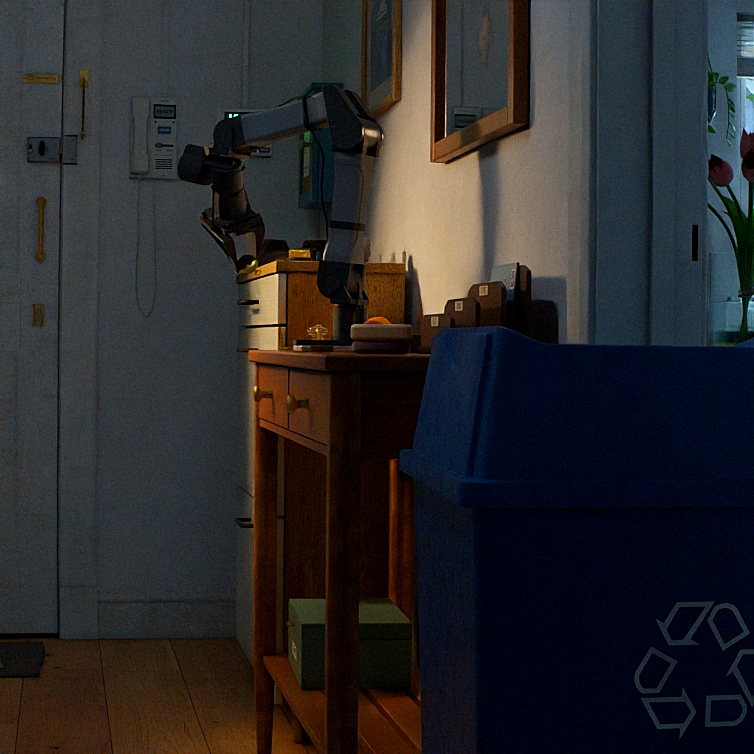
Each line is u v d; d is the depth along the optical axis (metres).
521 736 1.717
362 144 3.021
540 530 1.707
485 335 1.755
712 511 1.729
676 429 1.728
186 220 4.797
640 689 1.729
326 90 3.037
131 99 4.740
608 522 1.716
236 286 4.826
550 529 1.709
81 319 4.734
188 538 4.818
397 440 2.459
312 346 2.858
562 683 1.720
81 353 4.736
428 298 3.412
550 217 2.557
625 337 2.337
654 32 2.322
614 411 1.724
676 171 2.345
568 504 1.691
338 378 2.434
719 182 2.627
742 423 1.737
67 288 4.728
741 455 1.732
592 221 2.331
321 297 3.507
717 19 6.848
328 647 2.450
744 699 1.743
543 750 1.721
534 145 2.645
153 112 4.751
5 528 4.734
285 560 3.506
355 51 4.295
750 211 2.686
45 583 4.751
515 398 1.714
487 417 1.719
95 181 4.726
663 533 1.724
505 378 1.717
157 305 4.788
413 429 2.463
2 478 4.728
